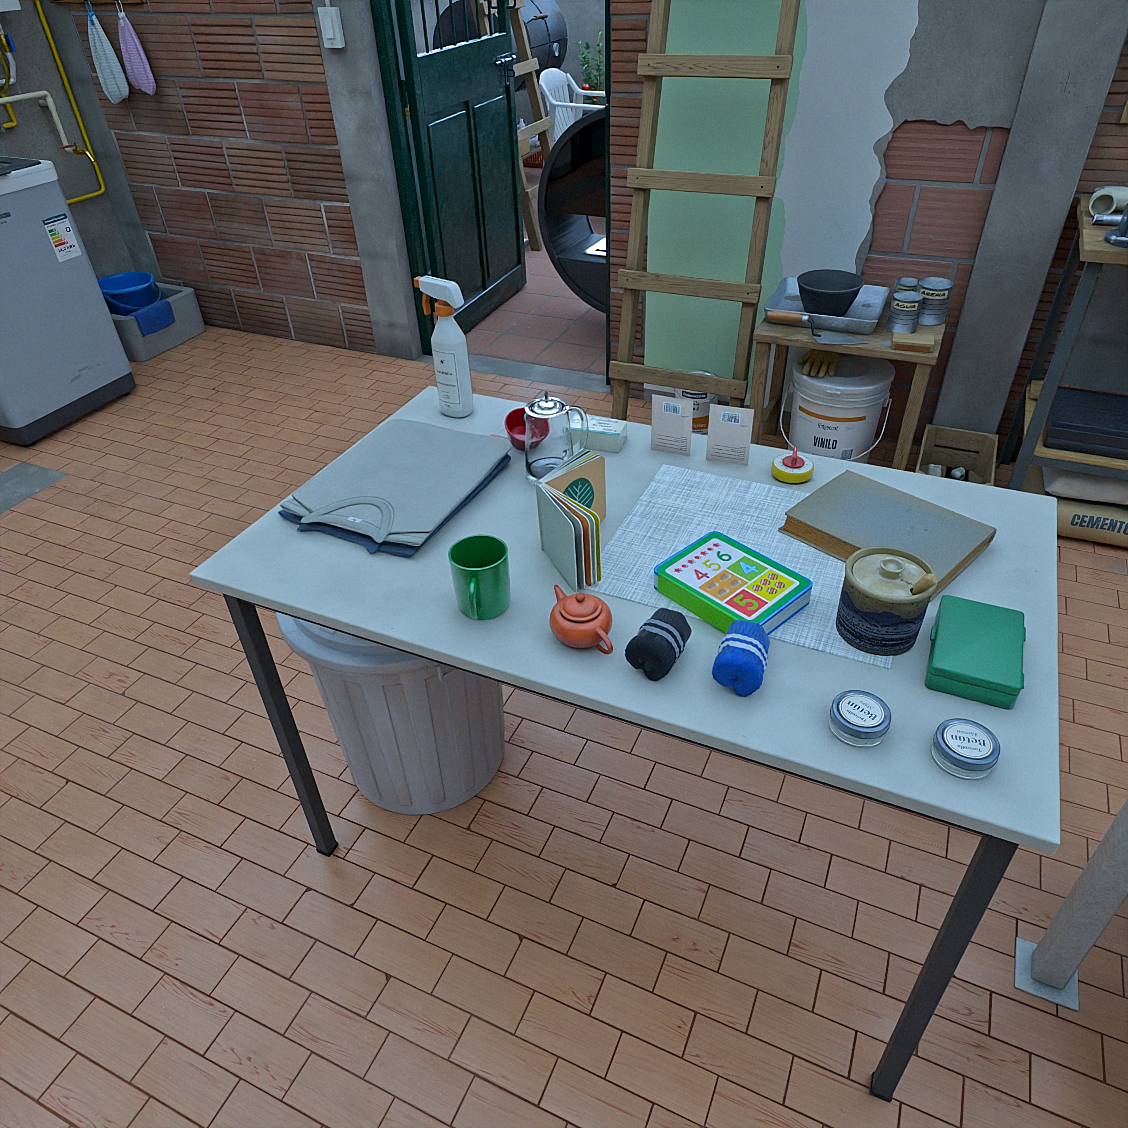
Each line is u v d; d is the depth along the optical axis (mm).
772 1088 1374
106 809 1861
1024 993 1479
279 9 3058
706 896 1644
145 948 1603
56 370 3197
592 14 6220
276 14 3074
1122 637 2175
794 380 2695
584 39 6340
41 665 2240
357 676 1526
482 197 3832
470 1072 1410
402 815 1818
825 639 1110
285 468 3019
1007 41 2233
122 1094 1404
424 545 1315
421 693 1565
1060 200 2327
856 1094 1363
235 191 3613
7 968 1584
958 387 2727
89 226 3889
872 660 1076
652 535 1311
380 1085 1398
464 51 3432
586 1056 1421
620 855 1721
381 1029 1468
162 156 3664
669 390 3251
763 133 2598
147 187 3802
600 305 3709
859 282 2575
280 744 1539
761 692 1041
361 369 3672
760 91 2537
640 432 1579
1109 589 2327
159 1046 1461
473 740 1738
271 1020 1488
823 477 1430
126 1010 1513
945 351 2755
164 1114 1378
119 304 3794
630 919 1611
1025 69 2251
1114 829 1261
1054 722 987
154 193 3810
